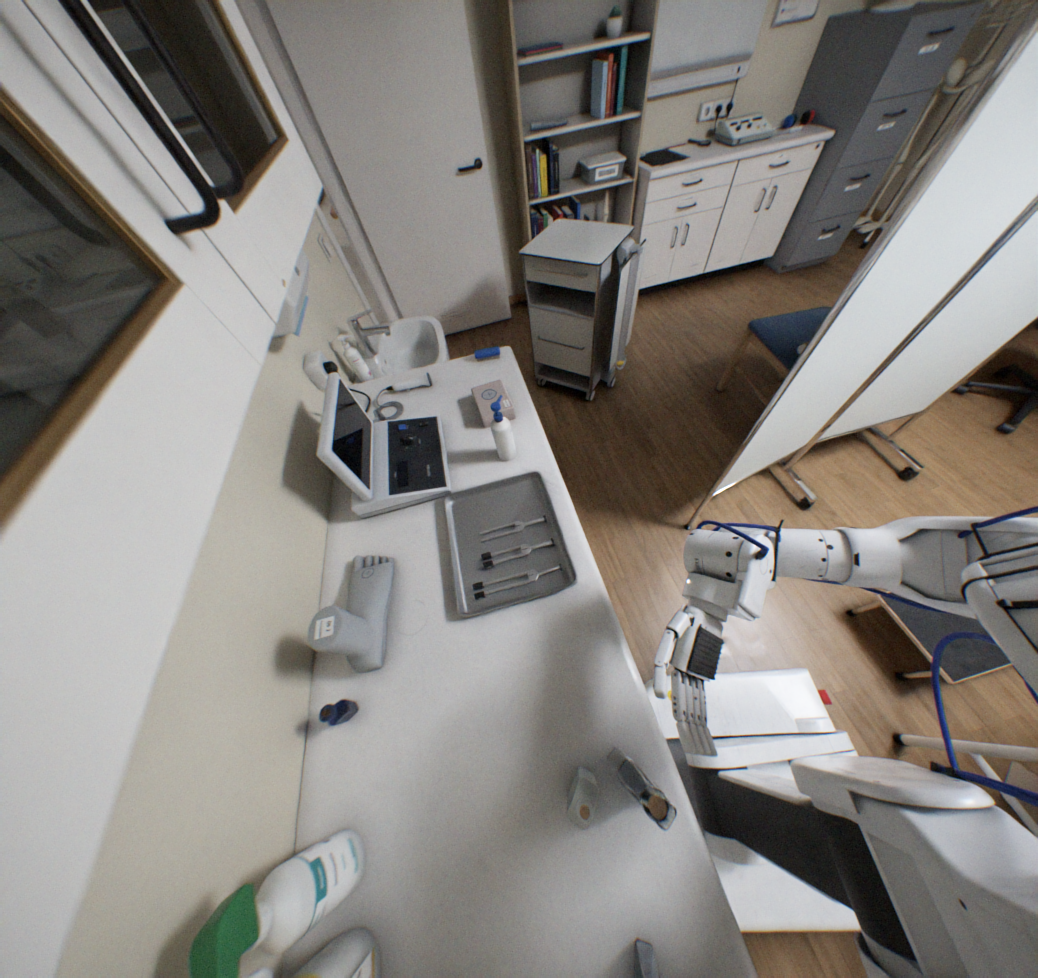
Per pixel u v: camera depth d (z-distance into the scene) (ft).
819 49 7.177
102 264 1.312
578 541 2.466
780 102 7.817
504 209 8.145
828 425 4.660
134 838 1.143
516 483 2.800
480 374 3.679
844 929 2.420
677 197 7.592
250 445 2.175
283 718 1.859
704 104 7.402
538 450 2.989
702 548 1.596
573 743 1.818
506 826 1.666
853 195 8.033
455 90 5.946
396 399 3.596
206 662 1.535
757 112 7.490
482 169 6.885
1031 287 3.391
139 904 1.112
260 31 5.031
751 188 7.825
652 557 5.314
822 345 2.757
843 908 2.459
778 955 3.107
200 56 1.390
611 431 6.859
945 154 1.726
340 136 5.992
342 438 2.365
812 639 4.465
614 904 1.489
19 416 0.773
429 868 1.614
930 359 3.996
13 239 1.206
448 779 1.791
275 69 5.328
